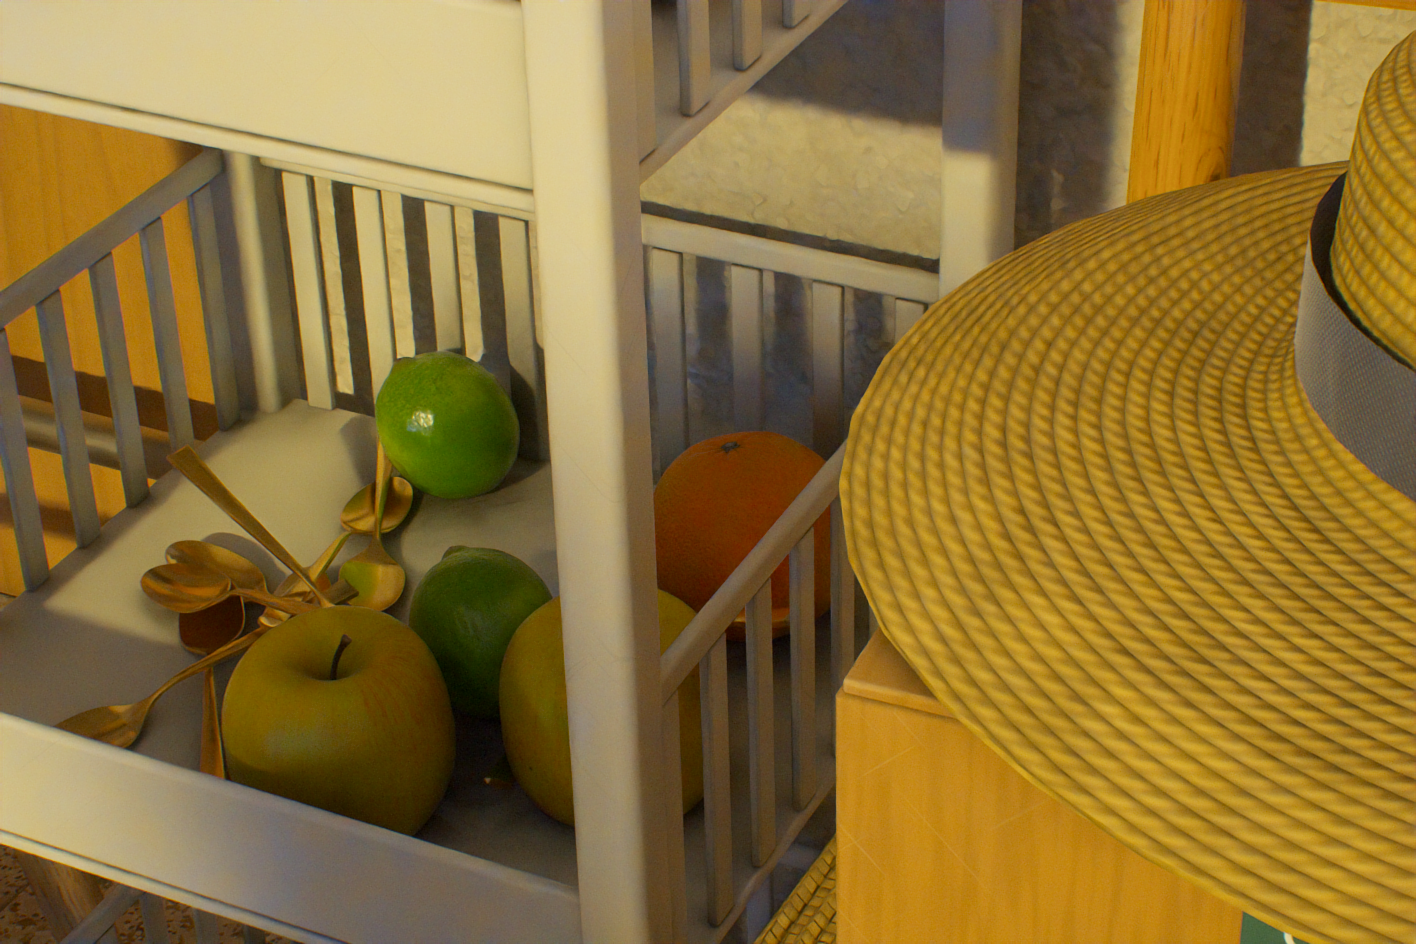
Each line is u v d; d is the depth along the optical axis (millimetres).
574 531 751
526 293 1089
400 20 700
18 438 1031
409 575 1064
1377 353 585
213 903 910
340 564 1072
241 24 723
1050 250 737
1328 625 572
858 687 596
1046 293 702
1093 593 589
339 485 1119
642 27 706
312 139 731
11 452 1029
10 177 1505
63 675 1015
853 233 1051
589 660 772
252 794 876
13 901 1444
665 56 778
